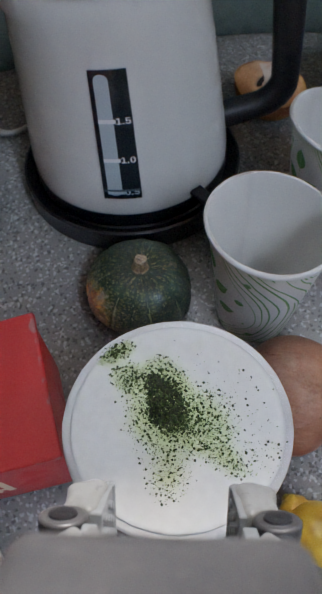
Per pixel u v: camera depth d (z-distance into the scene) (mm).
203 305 390
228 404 216
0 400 307
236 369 219
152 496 210
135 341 227
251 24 456
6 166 446
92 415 221
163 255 351
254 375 218
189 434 214
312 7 429
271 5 430
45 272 411
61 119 305
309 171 322
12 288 411
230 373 219
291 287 286
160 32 239
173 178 350
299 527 127
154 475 212
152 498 210
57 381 363
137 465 214
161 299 346
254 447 211
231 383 218
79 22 229
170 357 223
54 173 364
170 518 208
